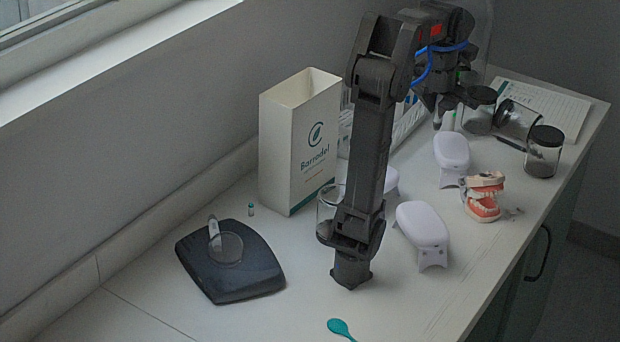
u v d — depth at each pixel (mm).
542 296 2161
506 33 2681
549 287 2233
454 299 1306
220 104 1447
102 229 1274
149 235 1368
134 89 1224
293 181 1436
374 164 1206
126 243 1317
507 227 1476
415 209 1401
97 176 1219
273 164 1432
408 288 1325
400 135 1679
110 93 1179
